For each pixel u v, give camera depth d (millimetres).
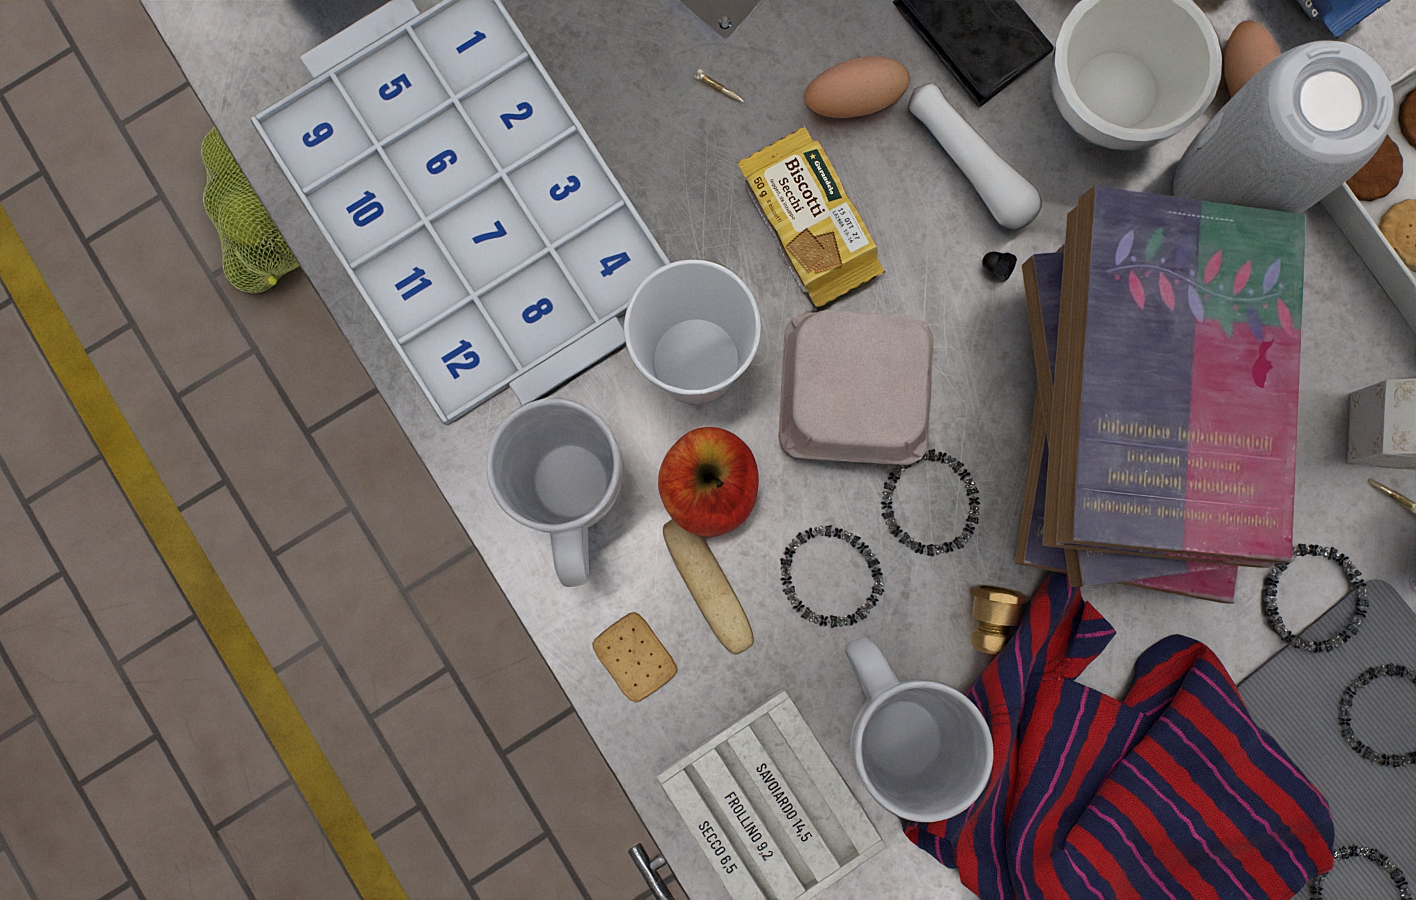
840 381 831
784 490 897
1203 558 798
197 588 1738
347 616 1735
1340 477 897
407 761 1715
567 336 904
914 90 910
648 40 930
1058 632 879
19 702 1724
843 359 833
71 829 1707
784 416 856
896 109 924
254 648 1730
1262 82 760
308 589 1738
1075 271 798
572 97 926
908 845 872
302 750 1716
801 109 924
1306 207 819
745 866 848
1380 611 883
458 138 918
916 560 891
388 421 1762
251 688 1725
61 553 1744
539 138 918
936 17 918
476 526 894
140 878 1700
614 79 927
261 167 921
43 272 1783
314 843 1704
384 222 912
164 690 1725
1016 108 924
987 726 780
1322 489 896
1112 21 894
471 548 1744
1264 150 764
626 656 880
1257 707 877
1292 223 800
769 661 884
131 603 1737
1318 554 888
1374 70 748
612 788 1711
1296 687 878
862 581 890
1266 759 854
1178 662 877
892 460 858
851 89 888
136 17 1821
